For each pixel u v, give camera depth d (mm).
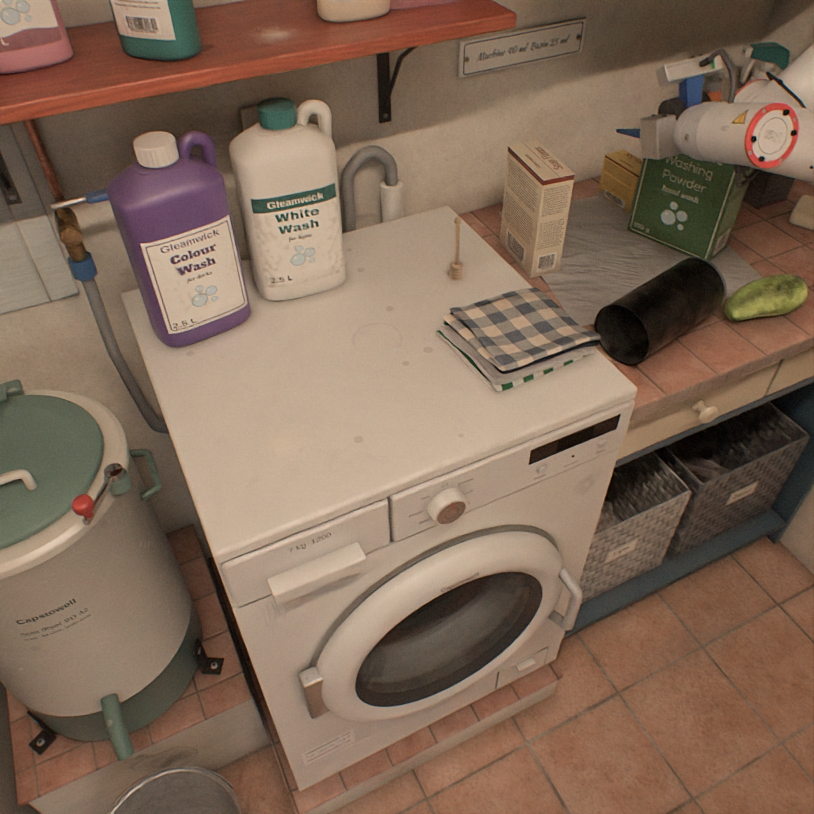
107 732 1296
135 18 830
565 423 965
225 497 866
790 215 1436
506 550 1052
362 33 925
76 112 1023
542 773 1549
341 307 1125
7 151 1010
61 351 1252
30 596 974
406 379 1008
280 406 973
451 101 1283
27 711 1383
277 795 1523
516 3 1219
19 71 836
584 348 1029
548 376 1010
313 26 946
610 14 1316
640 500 1777
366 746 1407
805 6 1416
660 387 1093
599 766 1558
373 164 1293
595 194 1500
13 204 1058
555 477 1052
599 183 1532
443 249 1236
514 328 1058
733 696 1662
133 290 1161
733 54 1513
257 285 1137
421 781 1540
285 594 873
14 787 1380
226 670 1437
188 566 1606
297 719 1183
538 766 1559
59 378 1285
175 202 912
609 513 1820
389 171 1269
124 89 819
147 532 1137
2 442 1038
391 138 1276
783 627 1781
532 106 1368
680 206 1291
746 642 1755
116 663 1167
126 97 825
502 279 1173
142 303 1136
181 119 1094
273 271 1089
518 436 935
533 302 1102
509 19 978
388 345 1060
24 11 803
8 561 921
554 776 1545
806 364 1318
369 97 1208
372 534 922
